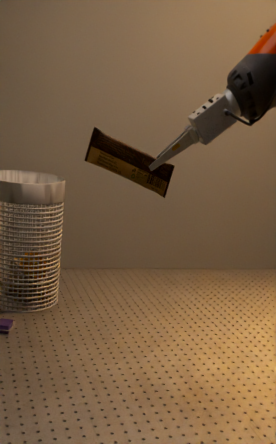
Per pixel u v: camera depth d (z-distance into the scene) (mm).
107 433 962
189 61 1796
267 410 1094
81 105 1721
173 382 1160
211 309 1596
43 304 1455
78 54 1684
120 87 1746
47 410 1011
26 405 1020
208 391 1139
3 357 1188
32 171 1550
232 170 1931
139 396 1092
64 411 1014
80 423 983
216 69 1831
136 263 1897
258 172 1964
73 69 1689
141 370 1197
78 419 997
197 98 1833
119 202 1829
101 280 1741
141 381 1150
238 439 986
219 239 1975
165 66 1776
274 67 1100
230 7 1799
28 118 1680
